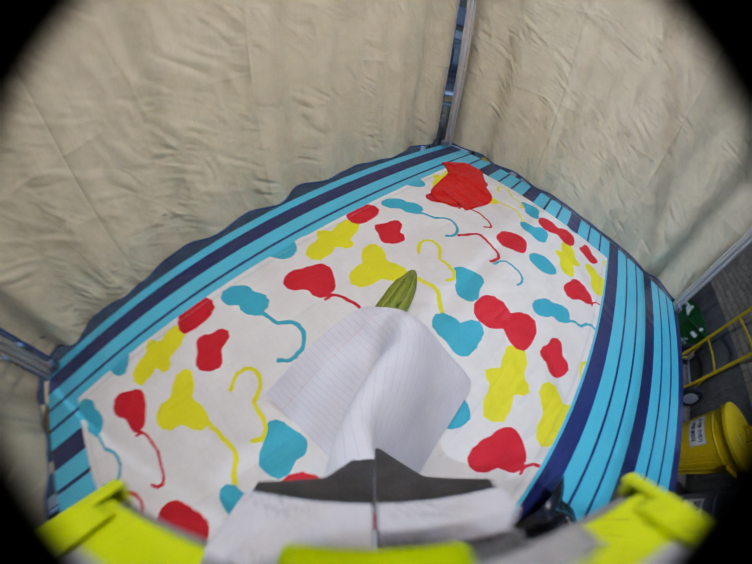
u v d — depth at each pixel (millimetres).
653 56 166
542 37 319
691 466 388
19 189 95
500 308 333
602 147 387
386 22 322
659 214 337
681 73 140
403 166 582
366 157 566
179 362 254
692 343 906
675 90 168
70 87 94
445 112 682
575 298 349
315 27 265
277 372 264
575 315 328
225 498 164
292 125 396
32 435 100
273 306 319
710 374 577
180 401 223
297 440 219
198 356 263
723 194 175
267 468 195
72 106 108
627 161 349
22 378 131
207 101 254
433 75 510
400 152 624
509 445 215
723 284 799
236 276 347
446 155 655
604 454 185
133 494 132
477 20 393
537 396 250
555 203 554
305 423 228
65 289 203
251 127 327
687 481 428
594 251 440
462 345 296
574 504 153
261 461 199
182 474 169
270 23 215
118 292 288
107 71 120
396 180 533
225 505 159
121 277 284
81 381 196
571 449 200
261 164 382
